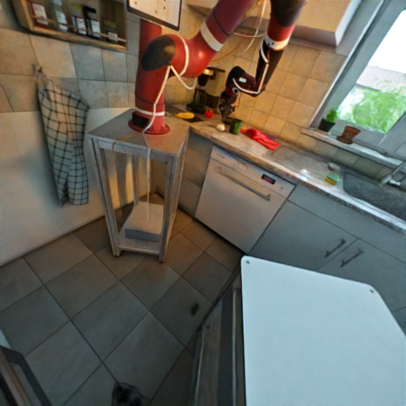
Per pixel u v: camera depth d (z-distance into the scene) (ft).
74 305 3.368
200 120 4.399
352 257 3.209
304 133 4.596
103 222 4.931
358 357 1.244
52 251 4.024
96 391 2.645
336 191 3.037
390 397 1.112
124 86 3.679
